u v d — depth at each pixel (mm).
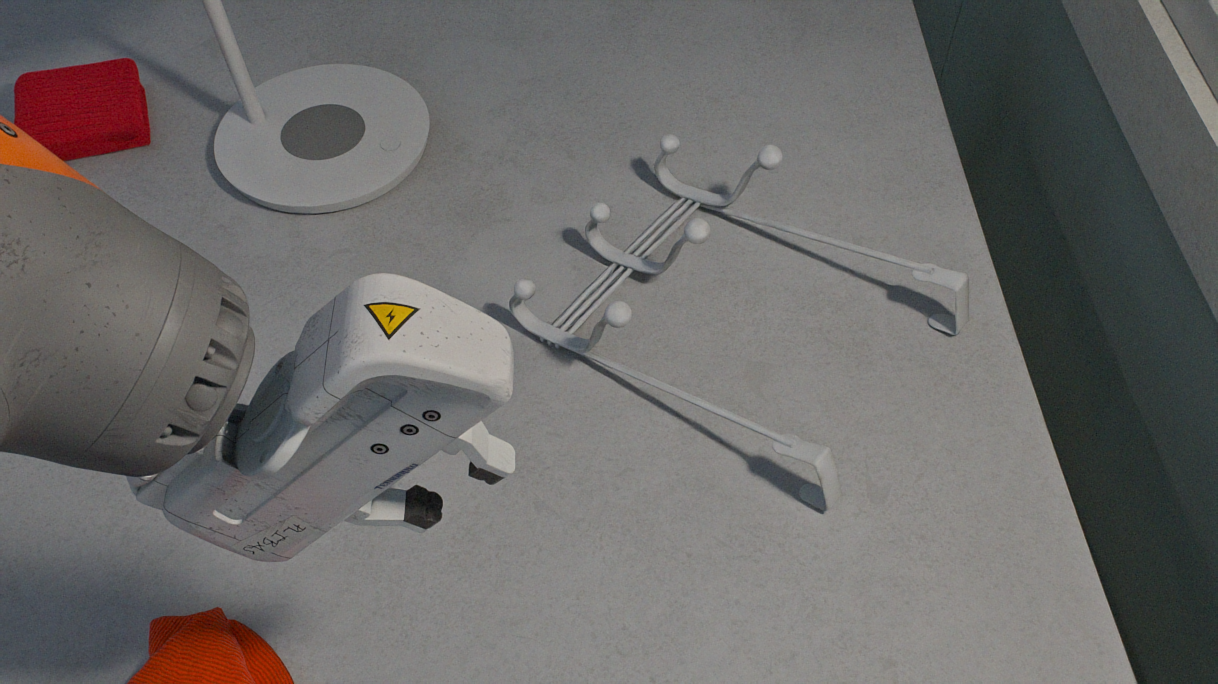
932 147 1046
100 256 456
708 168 1044
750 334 927
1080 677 750
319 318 525
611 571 805
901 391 887
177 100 1126
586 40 1160
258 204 1038
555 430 878
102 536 840
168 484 583
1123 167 1054
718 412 838
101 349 453
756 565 803
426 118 1073
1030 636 767
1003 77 1314
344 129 1068
